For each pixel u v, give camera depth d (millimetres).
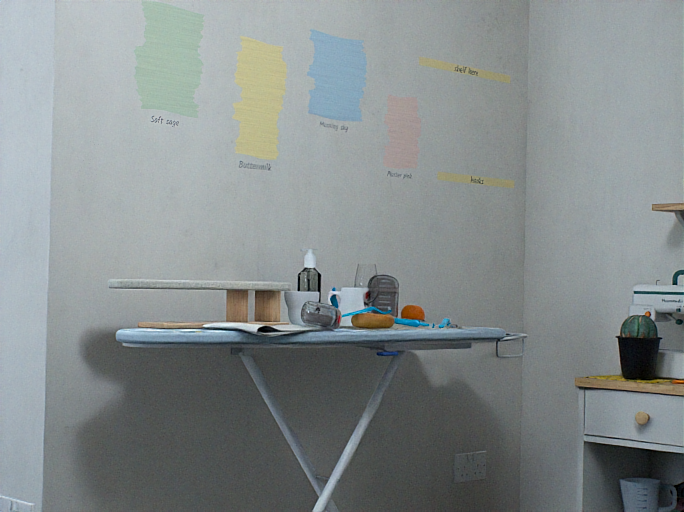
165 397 2930
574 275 3765
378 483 3438
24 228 2784
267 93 3151
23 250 2785
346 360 3350
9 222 2831
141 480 2883
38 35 2767
